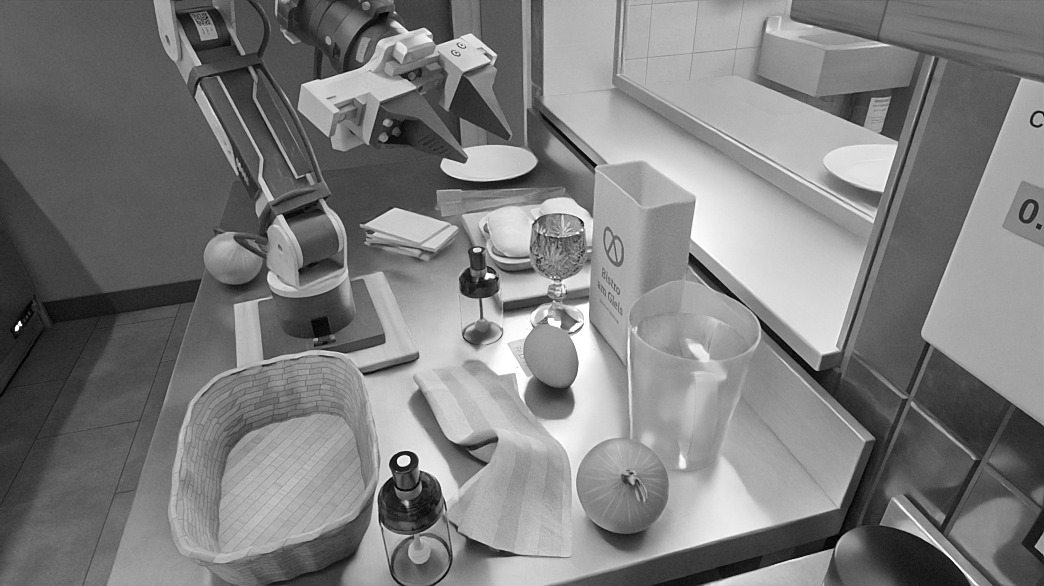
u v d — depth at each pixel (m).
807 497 0.568
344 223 1.086
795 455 0.605
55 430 1.955
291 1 0.478
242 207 1.159
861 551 0.420
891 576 0.404
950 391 0.452
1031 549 0.396
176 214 2.374
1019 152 0.338
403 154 2.474
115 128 2.173
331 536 0.488
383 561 0.528
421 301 0.867
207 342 0.802
